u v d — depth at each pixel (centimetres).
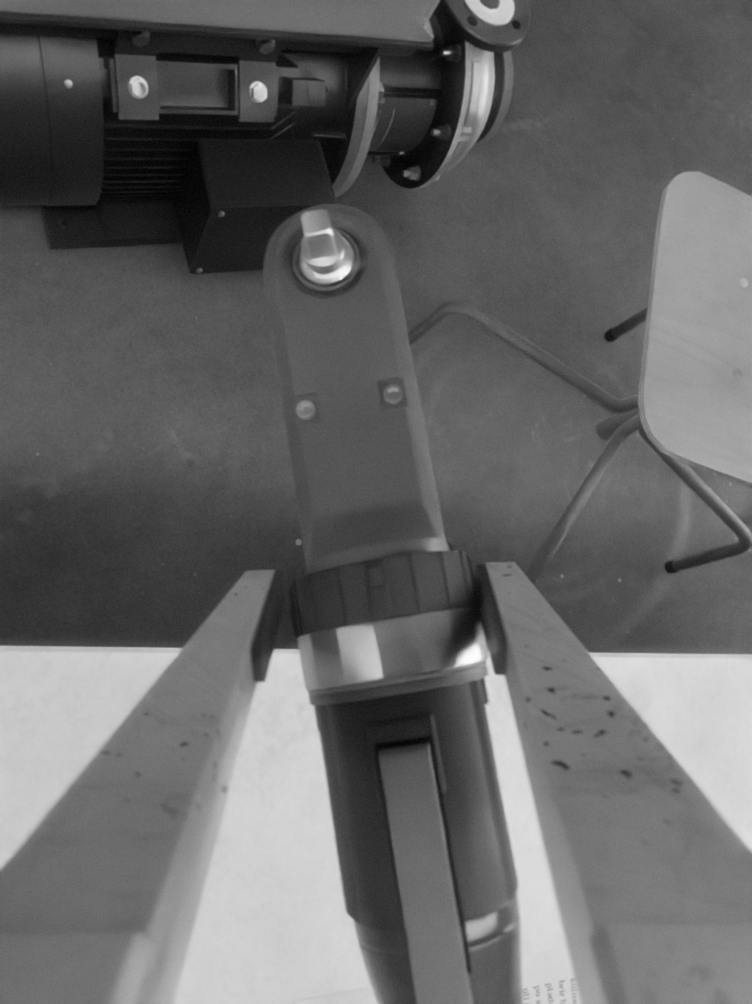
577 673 12.3
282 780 29.6
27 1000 7.1
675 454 87.2
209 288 130.2
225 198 103.7
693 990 6.9
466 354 144.3
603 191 163.9
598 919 7.9
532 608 14.5
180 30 91.2
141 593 116.6
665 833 9.0
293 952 28.5
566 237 158.0
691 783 9.8
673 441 86.9
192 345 127.1
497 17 117.0
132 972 7.4
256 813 29.0
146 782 10.3
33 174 102.0
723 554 135.3
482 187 153.5
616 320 157.9
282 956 28.3
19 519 113.1
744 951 7.2
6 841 26.2
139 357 123.8
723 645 150.2
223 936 27.8
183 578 119.1
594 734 10.8
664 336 88.5
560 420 148.3
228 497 124.0
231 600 15.4
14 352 117.6
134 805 9.9
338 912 29.3
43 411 117.3
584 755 10.4
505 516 140.1
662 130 173.5
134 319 124.8
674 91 177.4
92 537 115.9
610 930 7.5
